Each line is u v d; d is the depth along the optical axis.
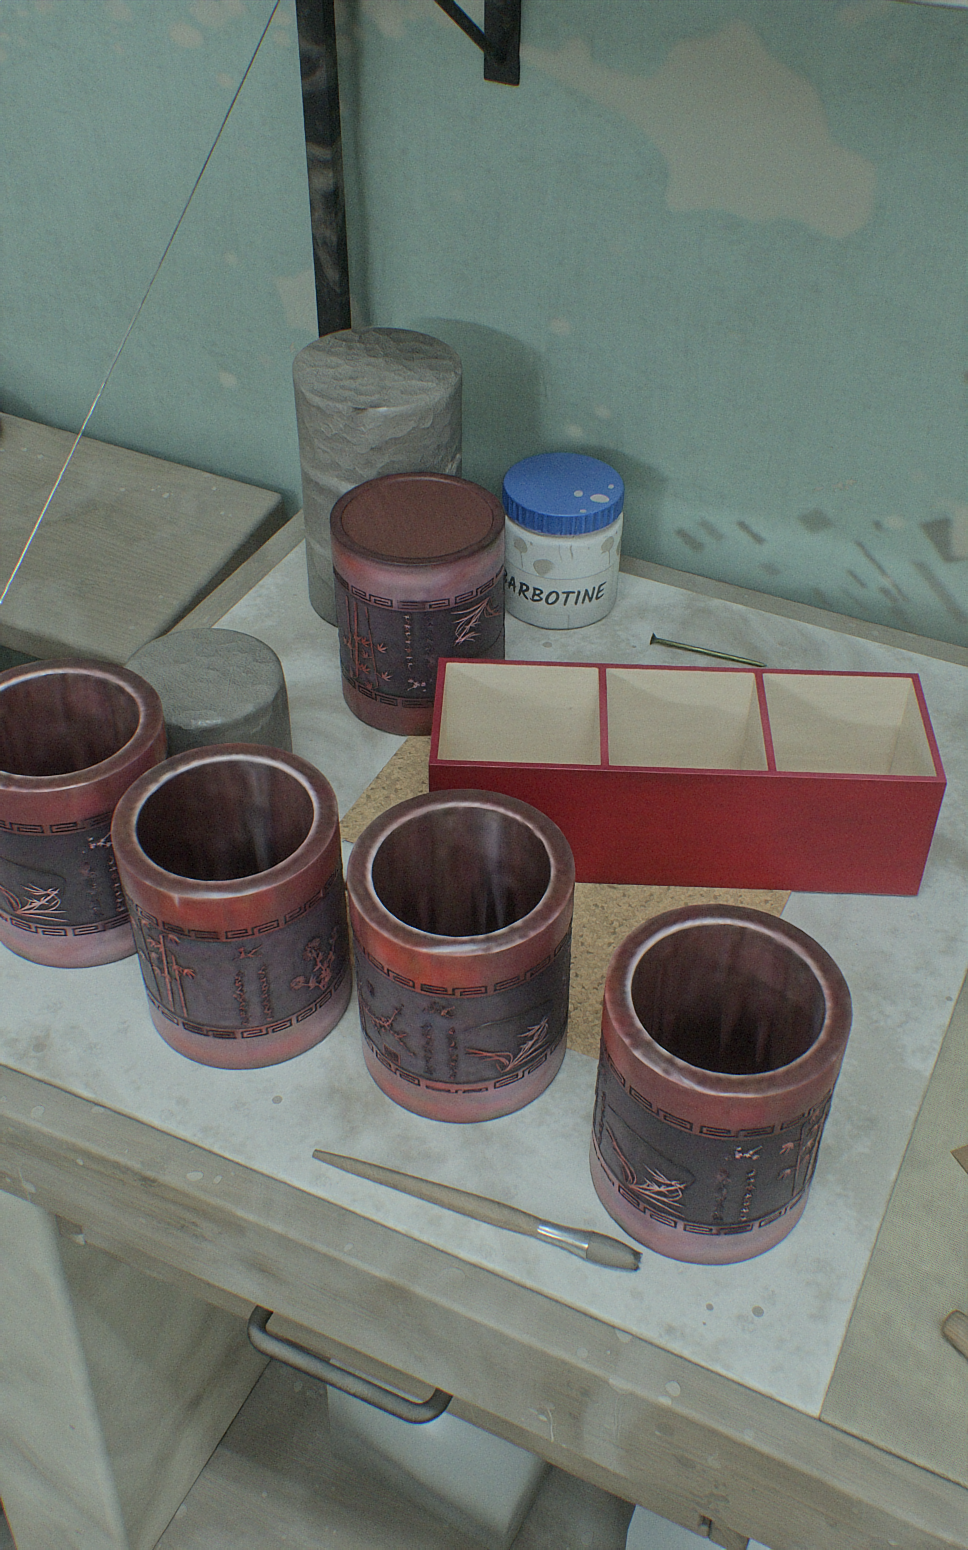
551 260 1.123
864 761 1.023
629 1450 0.770
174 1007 0.841
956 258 1.006
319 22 1.050
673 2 0.991
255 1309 0.907
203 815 0.865
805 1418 0.730
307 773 0.836
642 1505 0.902
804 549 1.172
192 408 1.344
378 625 1.017
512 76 1.057
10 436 1.390
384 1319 0.800
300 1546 1.323
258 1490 1.355
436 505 1.036
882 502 1.123
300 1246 0.794
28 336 1.375
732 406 1.129
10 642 1.247
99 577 1.262
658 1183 0.751
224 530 1.300
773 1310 0.766
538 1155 0.826
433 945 0.753
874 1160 0.829
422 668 1.031
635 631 1.164
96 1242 0.994
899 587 1.156
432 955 0.750
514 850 0.830
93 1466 1.194
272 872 0.785
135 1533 1.282
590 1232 0.780
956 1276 0.783
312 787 0.829
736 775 0.909
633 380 1.150
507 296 1.155
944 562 1.130
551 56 1.040
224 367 1.304
